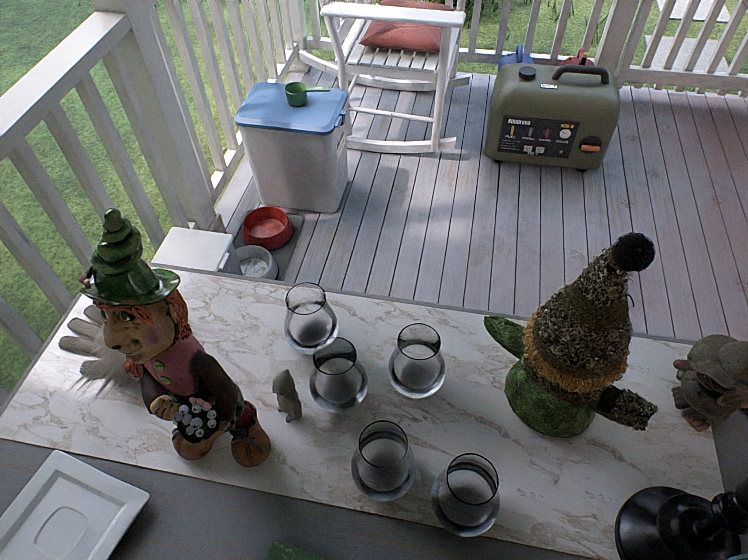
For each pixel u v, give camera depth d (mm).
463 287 1979
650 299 1925
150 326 477
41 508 655
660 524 572
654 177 2333
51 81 1206
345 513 651
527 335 631
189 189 1876
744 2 2279
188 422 538
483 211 2226
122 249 434
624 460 681
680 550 554
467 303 1934
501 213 2217
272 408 737
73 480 672
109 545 620
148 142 1630
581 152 2248
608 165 2389
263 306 846
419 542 628
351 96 2779
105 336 476
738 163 2376
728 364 624
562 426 679
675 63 2904
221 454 698
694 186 2290
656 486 646
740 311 1883
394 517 645
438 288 1980
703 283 1965
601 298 524
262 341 806
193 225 1981
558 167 2389
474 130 2572
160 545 633
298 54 2857
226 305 849
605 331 546
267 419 727
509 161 2424
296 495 664
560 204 2241
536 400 680
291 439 709
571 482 665
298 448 701
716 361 634
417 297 1957
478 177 2360
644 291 1948
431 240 2132
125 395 755
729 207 2207
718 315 1875
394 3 2320
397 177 2374
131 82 1509
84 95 1358
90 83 1350
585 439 699
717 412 665
